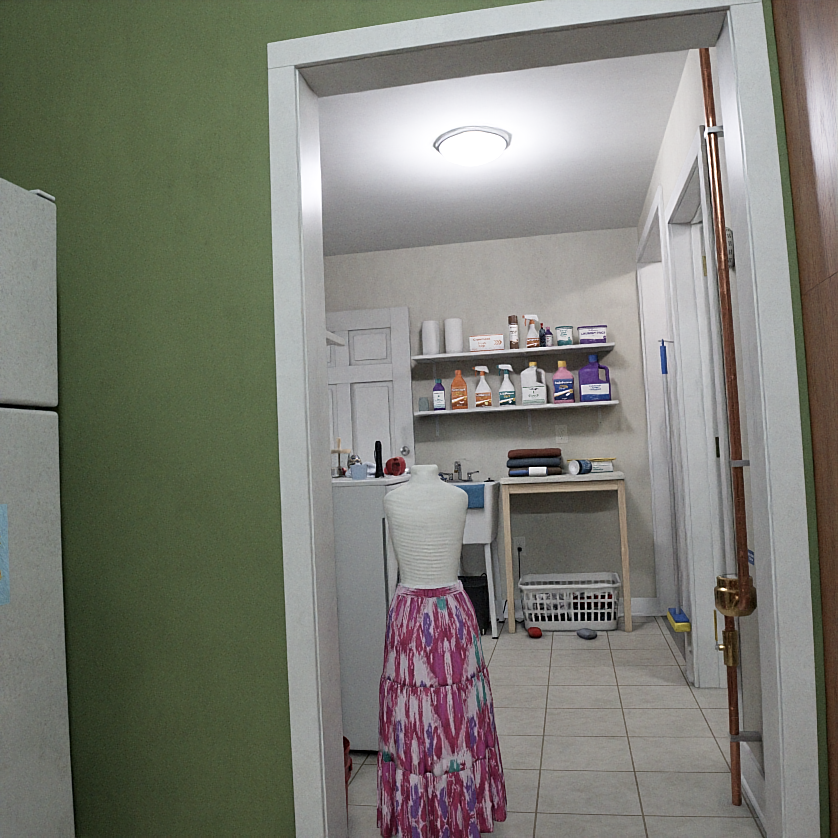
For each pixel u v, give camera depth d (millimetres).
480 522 4266
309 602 1759
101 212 1933
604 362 4746
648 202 4066
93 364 1917
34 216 1612
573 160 3597
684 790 2236
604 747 2609
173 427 1865
